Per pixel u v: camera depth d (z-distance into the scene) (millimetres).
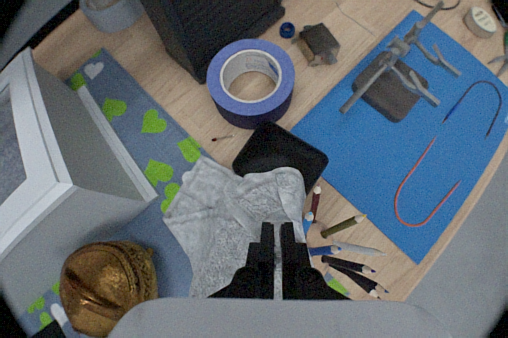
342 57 383
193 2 270
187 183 341
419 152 339
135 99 381
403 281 303
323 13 406
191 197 336
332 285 306
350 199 328
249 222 158
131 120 373
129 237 331
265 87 377
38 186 182
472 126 344
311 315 68
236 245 185
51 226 214
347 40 391
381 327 62
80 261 240
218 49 360
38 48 426
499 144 335
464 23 394
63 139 234
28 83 237
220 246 196
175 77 389
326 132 352
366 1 410
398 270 306
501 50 379
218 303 73
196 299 75
